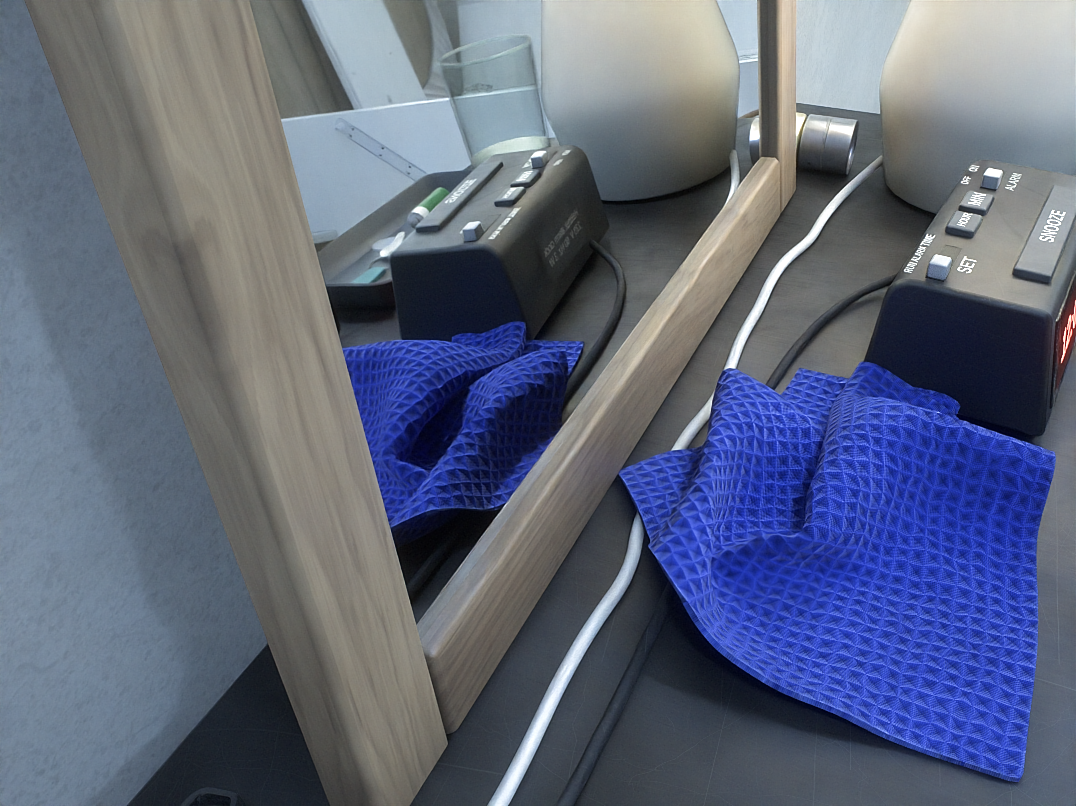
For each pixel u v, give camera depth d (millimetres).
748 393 440
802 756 337
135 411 321
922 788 327
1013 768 329
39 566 300
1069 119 581
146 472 332
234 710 356
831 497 391
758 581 396
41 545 299
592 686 361
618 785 330
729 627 376
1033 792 325
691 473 438
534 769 335
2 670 296
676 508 393
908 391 472
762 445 428
